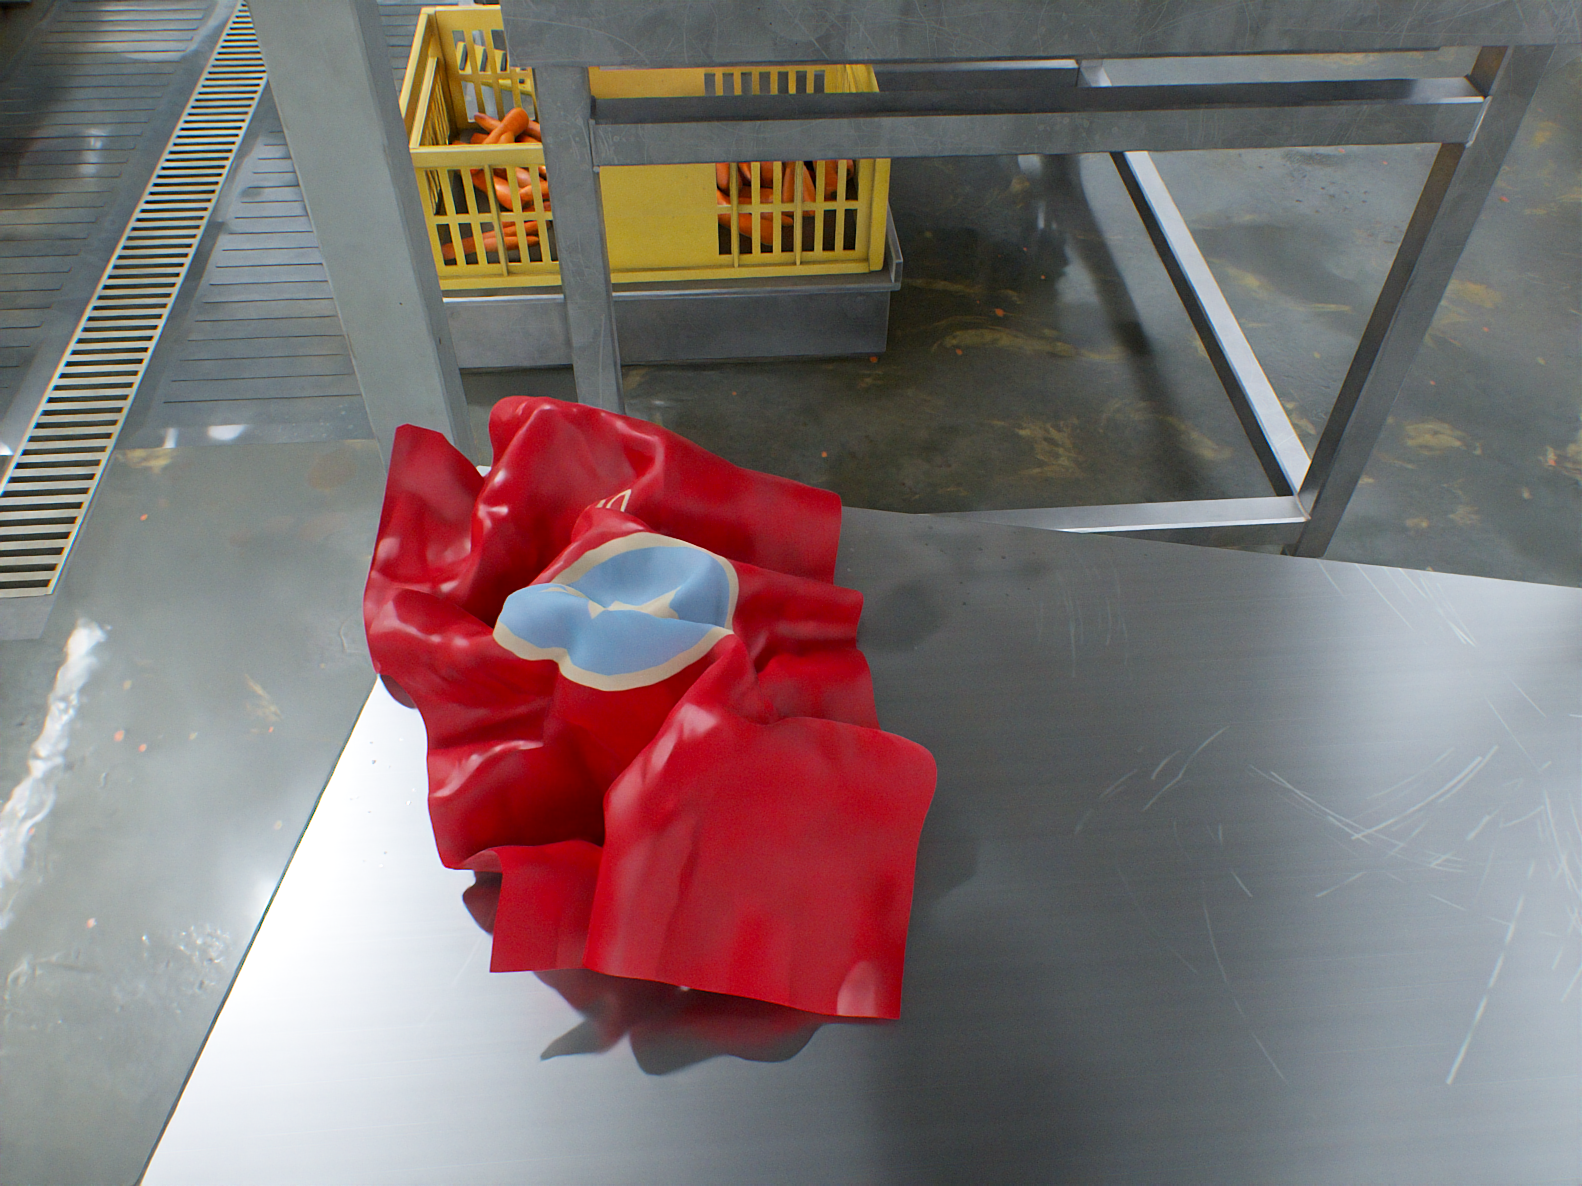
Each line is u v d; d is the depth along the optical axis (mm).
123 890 1216
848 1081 339
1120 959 364
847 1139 329
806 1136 329
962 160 2163
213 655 1411
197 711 1359
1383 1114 336
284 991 354
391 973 358
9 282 1868
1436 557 1544
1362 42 891
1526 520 1590
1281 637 447
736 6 837
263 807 1280
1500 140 1081
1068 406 1726
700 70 1864
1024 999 355
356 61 564
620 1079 339
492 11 1775
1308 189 2117
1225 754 413
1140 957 365
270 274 1892
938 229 2017
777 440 1670
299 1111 332
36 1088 1089
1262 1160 327
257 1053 342
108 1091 1088
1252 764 410
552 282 1653
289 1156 324
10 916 1196
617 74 1857
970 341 1821
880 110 1021
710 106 1021
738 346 1761
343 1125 329
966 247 1984
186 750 1325
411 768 404
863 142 1034
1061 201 2079
